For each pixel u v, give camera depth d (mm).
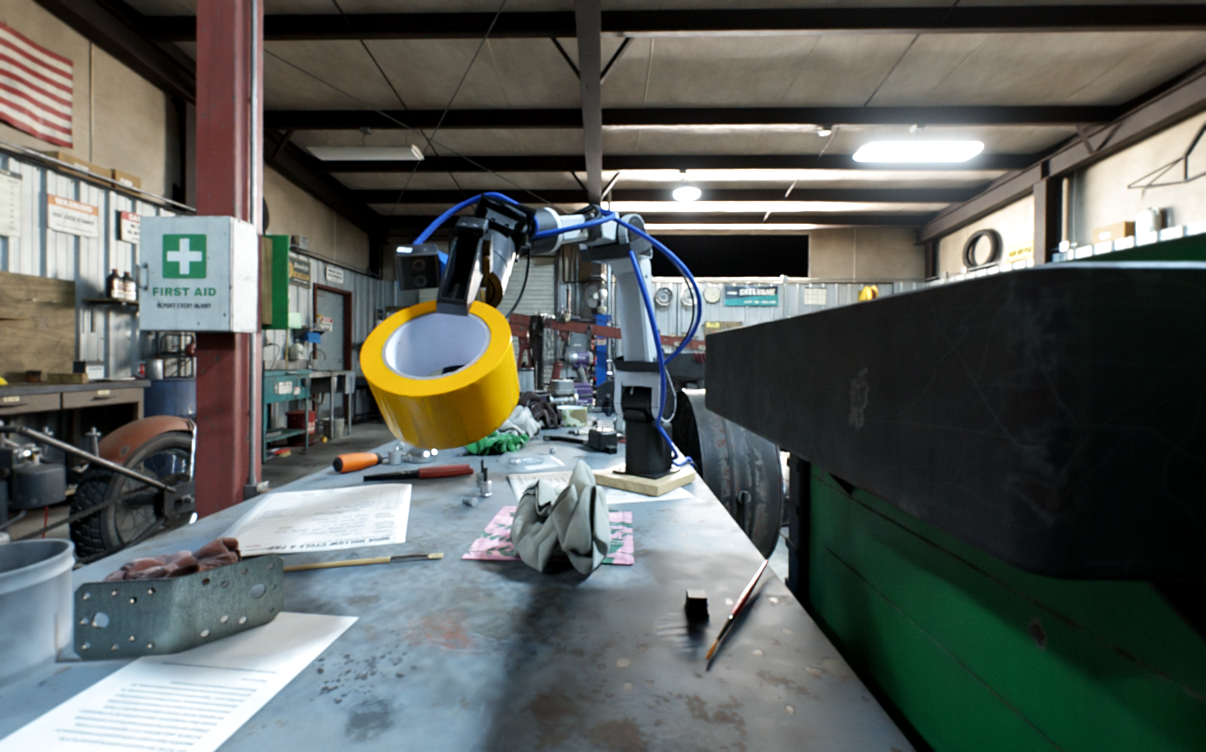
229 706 312
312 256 6751
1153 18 4125
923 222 8773
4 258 3339
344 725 300
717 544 593
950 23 4173
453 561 538
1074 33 4421
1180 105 4848
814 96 5371
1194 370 110
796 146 6409
